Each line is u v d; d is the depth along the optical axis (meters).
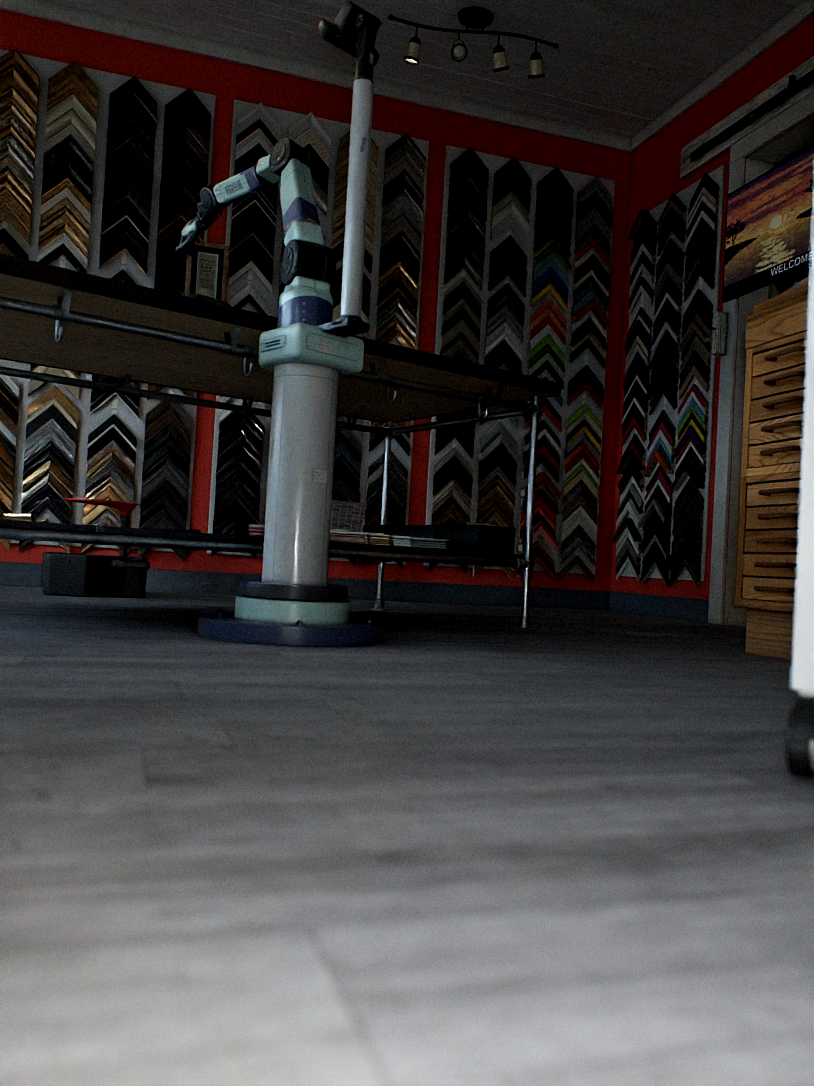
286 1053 0.372
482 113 4.804
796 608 0.974
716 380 4.257
